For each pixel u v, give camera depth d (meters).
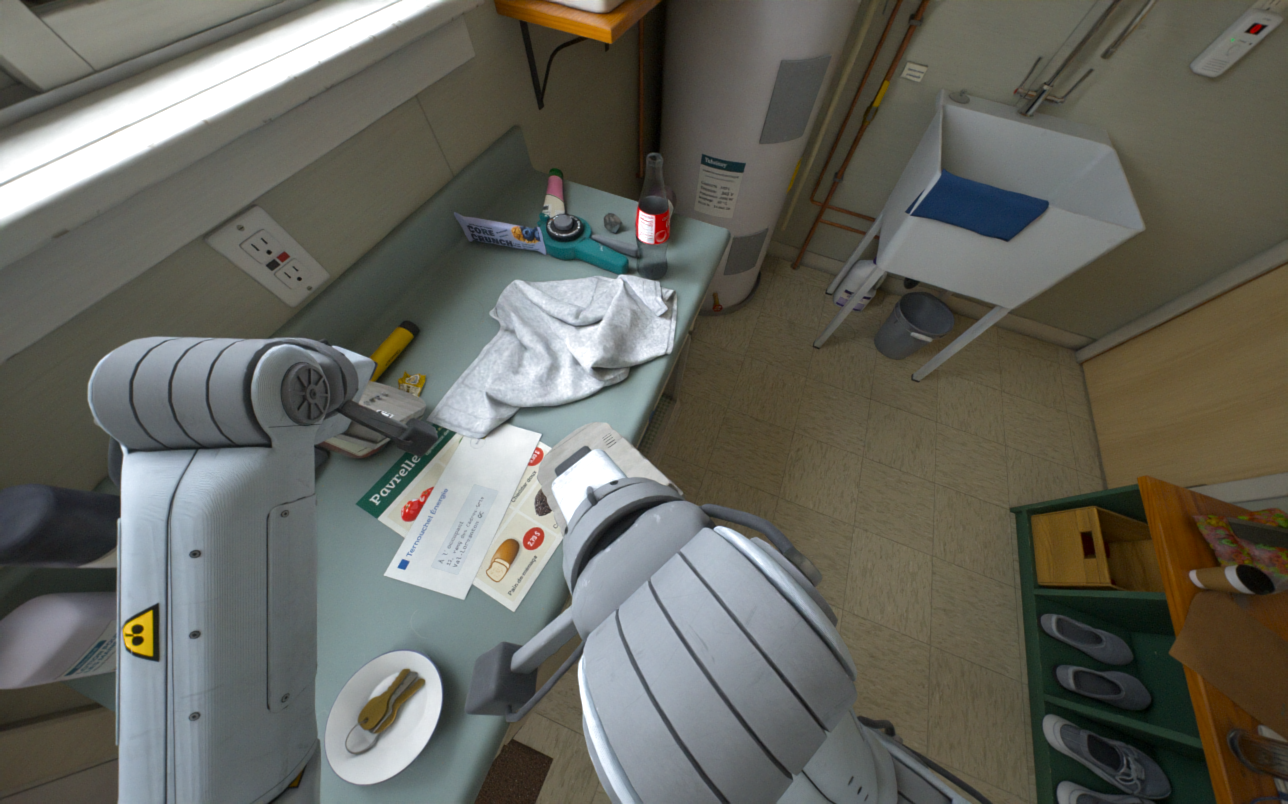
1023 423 1.657
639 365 0.597
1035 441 1.618
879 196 1.612
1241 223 1.277
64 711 0.419
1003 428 1.637
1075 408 1.715
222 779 0.196
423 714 0.375
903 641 1.225
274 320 0.477
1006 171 1.278
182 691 0.189
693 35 0.952
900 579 1.314
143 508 0.188
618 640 0.112
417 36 0.478
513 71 0.695
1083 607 1.195
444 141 0.613
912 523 1.410
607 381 0.568
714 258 0.725
